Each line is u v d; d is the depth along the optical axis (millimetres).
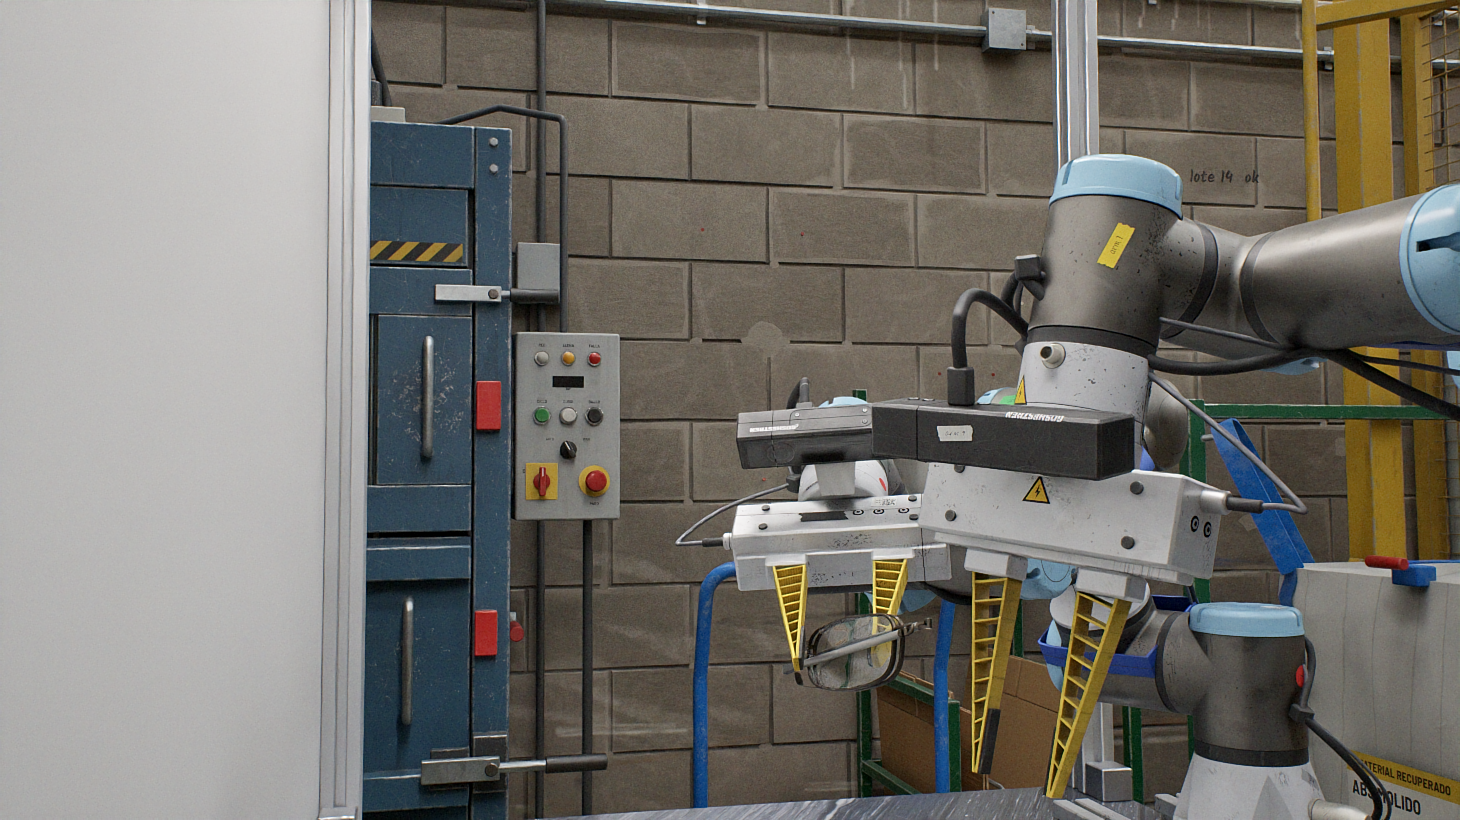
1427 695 2133
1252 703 1048
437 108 3022
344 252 1322
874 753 3169
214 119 651
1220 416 2658
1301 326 597
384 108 2541
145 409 501
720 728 3085
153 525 517
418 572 2253
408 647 2204
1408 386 596
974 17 3349
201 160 616
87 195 418
